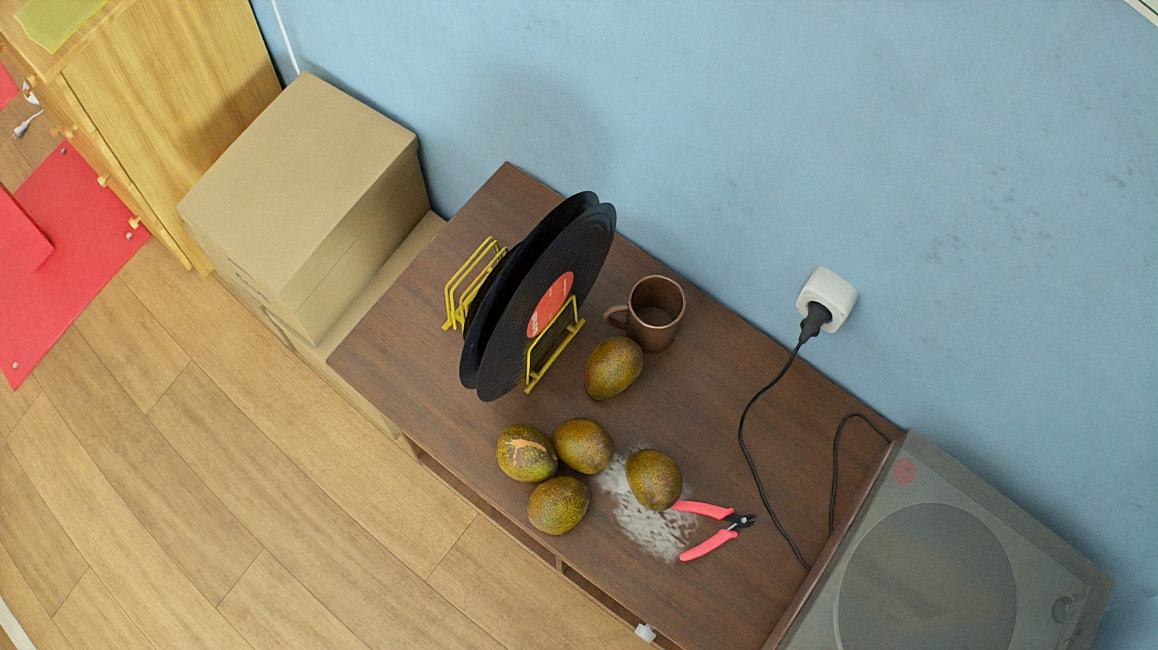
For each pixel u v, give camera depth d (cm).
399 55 132.8
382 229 157.1
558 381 115.9
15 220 174.2
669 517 107.5
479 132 135.4
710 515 106.7
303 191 142.9
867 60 71.3
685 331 119.8
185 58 145.7
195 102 155.6
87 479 166.5
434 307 120.6
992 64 61.2
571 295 109.8
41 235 185.8
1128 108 53.3
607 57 97.9
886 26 66.6
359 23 133.1
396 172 149.3
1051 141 62.1
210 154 169.1
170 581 157.5
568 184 129.1
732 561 104.9
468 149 143.2
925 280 88.7
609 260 124.8
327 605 157.9
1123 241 63.0
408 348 117.6
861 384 115.0
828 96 78.5
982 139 68.1
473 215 127.8
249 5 153.2
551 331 111.5
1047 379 84.6
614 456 111.2
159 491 166.7
